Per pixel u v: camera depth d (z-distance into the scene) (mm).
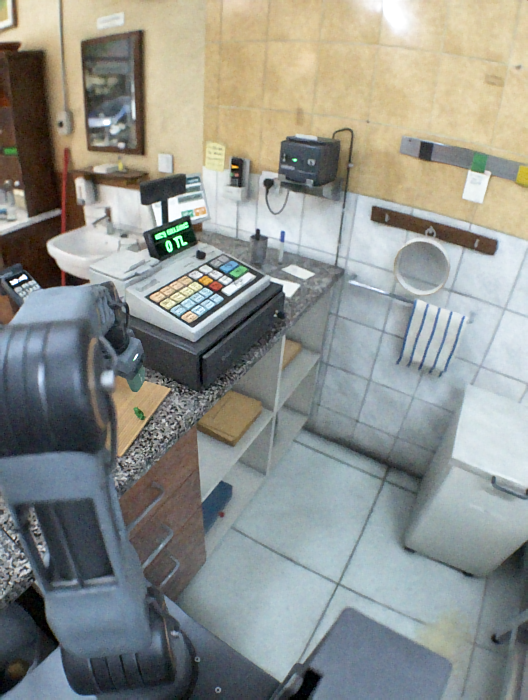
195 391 913
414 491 1779
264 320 1065
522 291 1217
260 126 1439
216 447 1317
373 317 1586
